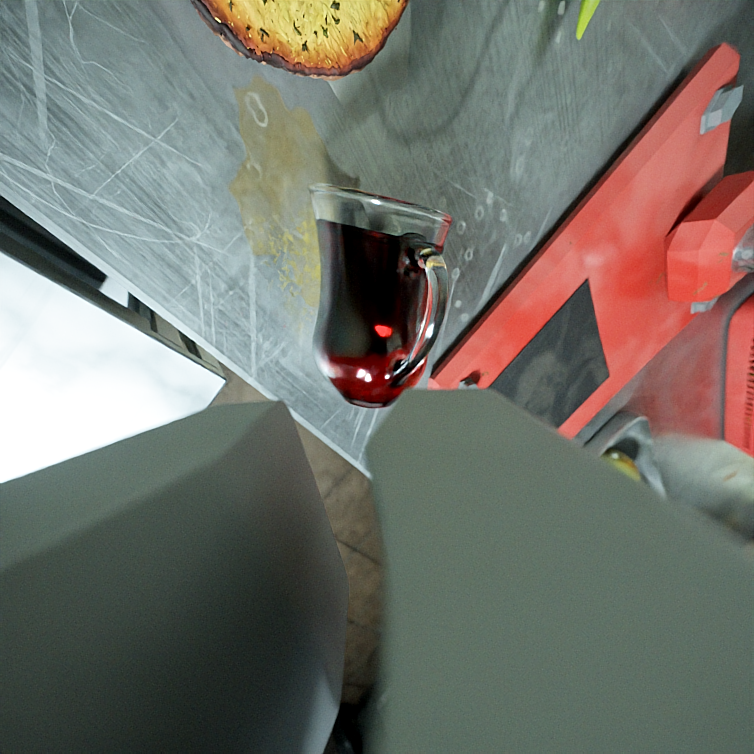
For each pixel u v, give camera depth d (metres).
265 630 0.058
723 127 0.266
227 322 0.190
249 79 0.163
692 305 0.340
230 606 0.050
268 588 0.056
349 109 0.180
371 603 1.738
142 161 0.158
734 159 0.315
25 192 0.150
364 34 0.158
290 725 0.069
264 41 0.146
